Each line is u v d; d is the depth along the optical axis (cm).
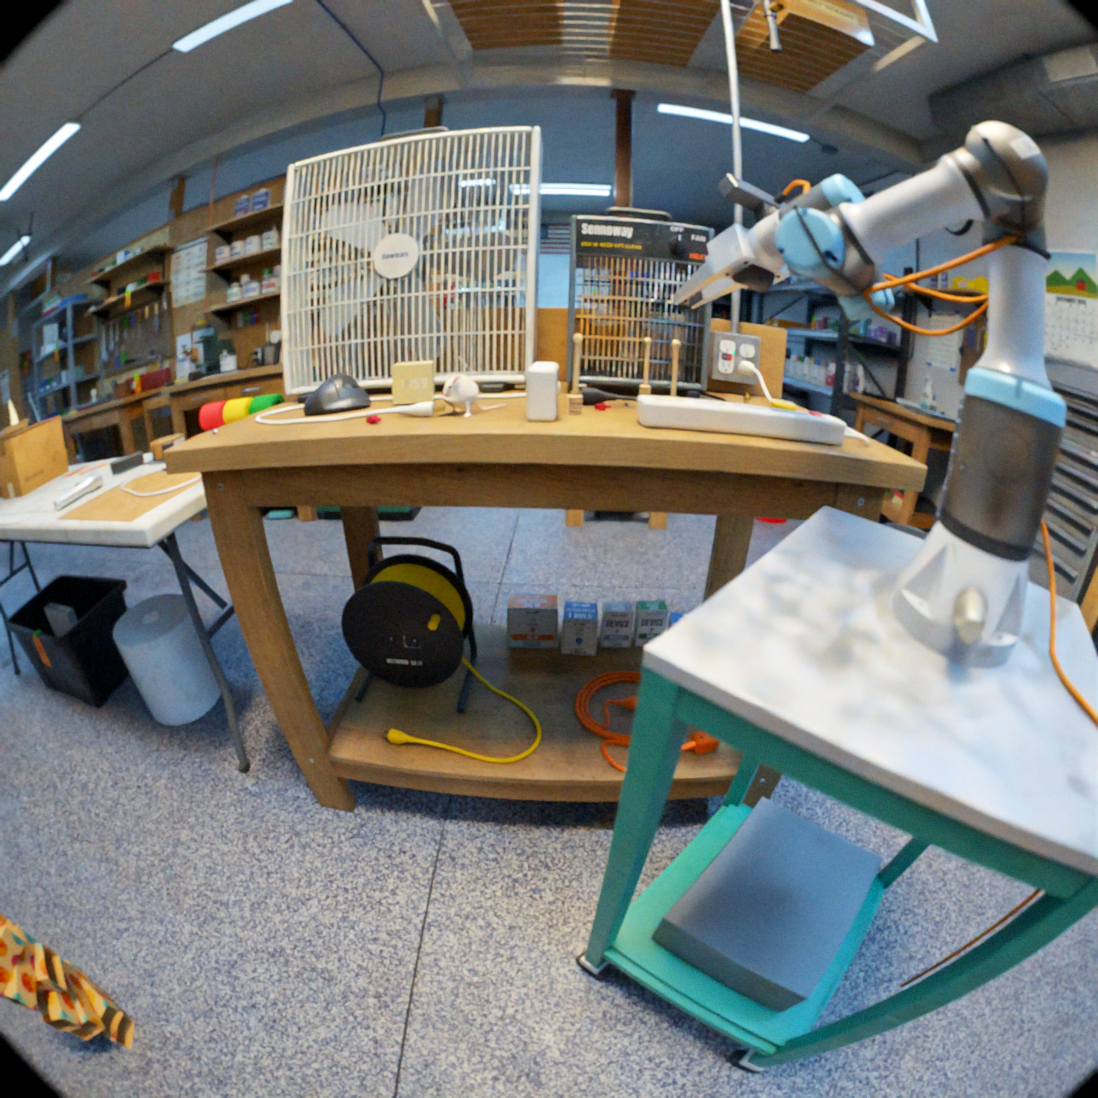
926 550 30.4
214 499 60.6
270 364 241.1
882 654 28.2
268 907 65.8
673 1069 43.0
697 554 224.8
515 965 64.6
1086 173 59.2
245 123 176.1
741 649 29.5
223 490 60.0
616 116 199.3
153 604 111.0
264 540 66.7
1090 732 16.8
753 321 565.8
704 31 99.7
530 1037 50.4
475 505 61.2
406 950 64.7
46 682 97.6
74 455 226.9
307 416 67.8
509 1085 40.6
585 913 76.0
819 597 35.4
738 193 44.2
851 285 34.5
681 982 46.7
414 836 90.6
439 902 76.1
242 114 169.5
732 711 26.4
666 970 48.9
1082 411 101.8
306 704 78.9
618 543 233.4
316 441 53.2
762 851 58.3
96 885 50.0
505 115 263.6
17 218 108.7
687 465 54.3
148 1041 23.2
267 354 237.8
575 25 139.7
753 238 46.5
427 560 101.1
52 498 73.6
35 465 83.5
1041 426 19.6
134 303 230.7
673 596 189.6
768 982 38.9
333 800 91.7
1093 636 113.2
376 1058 41.6
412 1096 35.6
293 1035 40.9
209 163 193.2
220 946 53.0
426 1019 51.5
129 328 237.1
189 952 48.3
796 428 56.1
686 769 86.3
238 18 69.0
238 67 113.6
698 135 281.6
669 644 30.1
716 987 45.1
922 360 249.7
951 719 21.6
